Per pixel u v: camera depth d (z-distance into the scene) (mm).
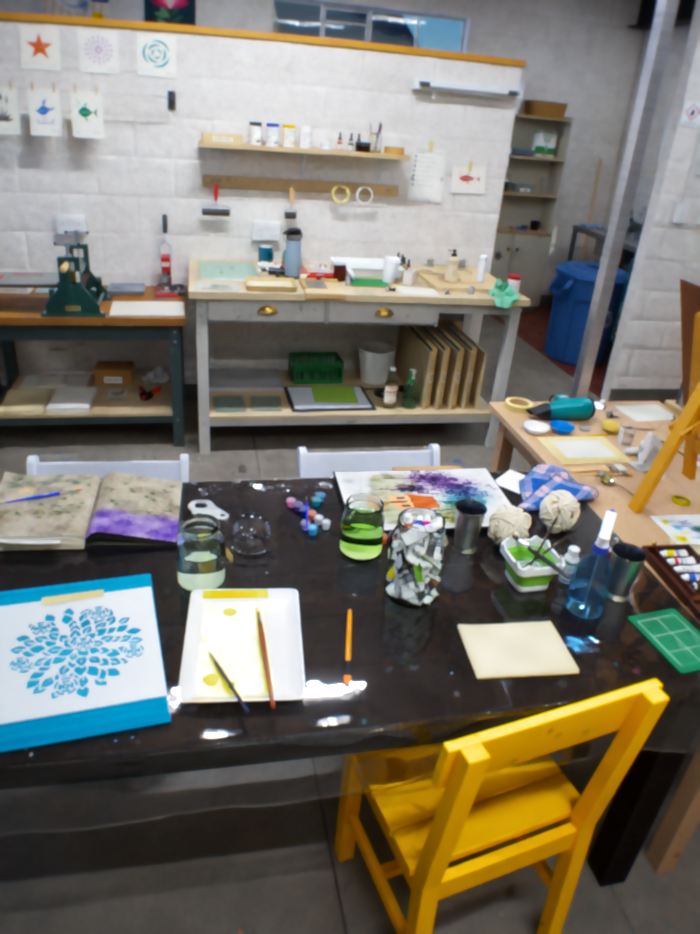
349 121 3716
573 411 2527
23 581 1473
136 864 1704
